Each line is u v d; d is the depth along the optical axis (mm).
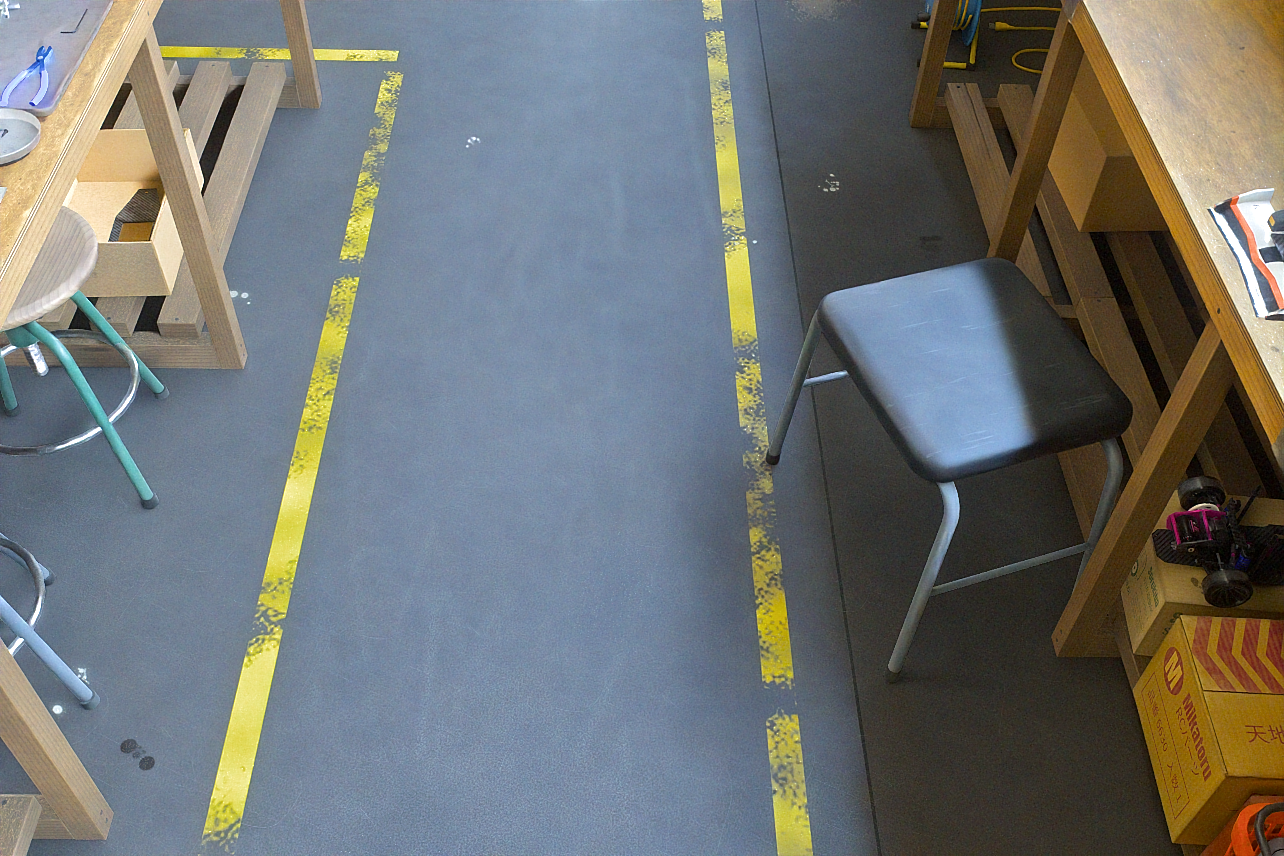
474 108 2974
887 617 2018
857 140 2927
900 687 1931
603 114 2972
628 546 2101
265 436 2247
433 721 1869
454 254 2606
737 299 2533
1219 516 1789
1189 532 1772
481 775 1812
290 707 1878
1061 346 1811
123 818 1753
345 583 2034
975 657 1971
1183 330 2359
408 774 1810
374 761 1822
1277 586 1781
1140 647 1847
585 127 2933
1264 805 1426
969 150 2740
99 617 1977
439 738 1850
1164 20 1844
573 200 2742
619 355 2414
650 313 2498
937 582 2068
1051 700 1922
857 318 1840
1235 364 1412
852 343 1808
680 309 2509
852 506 2174
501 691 1907
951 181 2828
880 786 1817
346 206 2705
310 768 1812
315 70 2907
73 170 1586
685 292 2544
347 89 3014
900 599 2043
